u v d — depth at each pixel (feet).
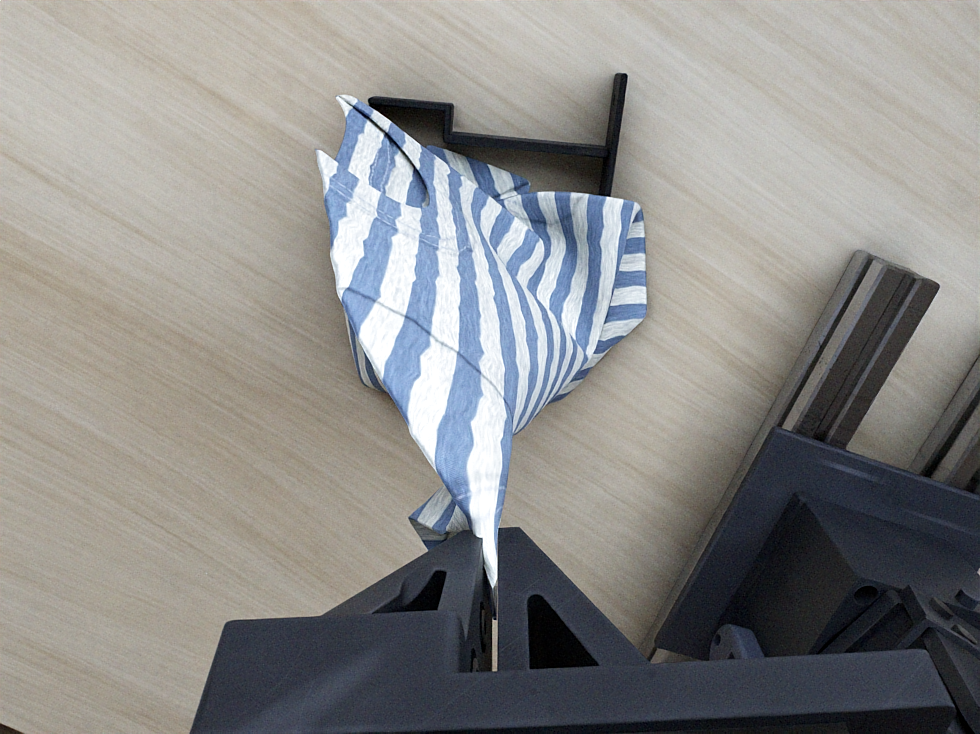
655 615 1.454
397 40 1.072
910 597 0.980
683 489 1.348
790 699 0.275
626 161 1.134
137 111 1.108
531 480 1.342
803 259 1.190
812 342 1.219
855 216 1.164
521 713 0.281
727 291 1.210
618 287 1.180
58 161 1.135
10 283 1.207
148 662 1.502
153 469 1.335
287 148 1.128
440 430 0.519
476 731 0.280
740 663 0.289
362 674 0.301
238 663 0.310
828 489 1.210
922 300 1.111
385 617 0.321
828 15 1.057
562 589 0.426
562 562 1.408
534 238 1.127
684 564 1.409
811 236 1.176
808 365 1.215
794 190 1.149
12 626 1.470
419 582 0.411
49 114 1.109
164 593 1.437
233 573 1.419
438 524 0.556
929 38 1.067
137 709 1.550
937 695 0.271
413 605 0.403
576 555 1.402
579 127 1.116
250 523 1.377
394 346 0.570
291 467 1.333
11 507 1.366
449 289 0.707
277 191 1.152
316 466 1.332
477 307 0.725
